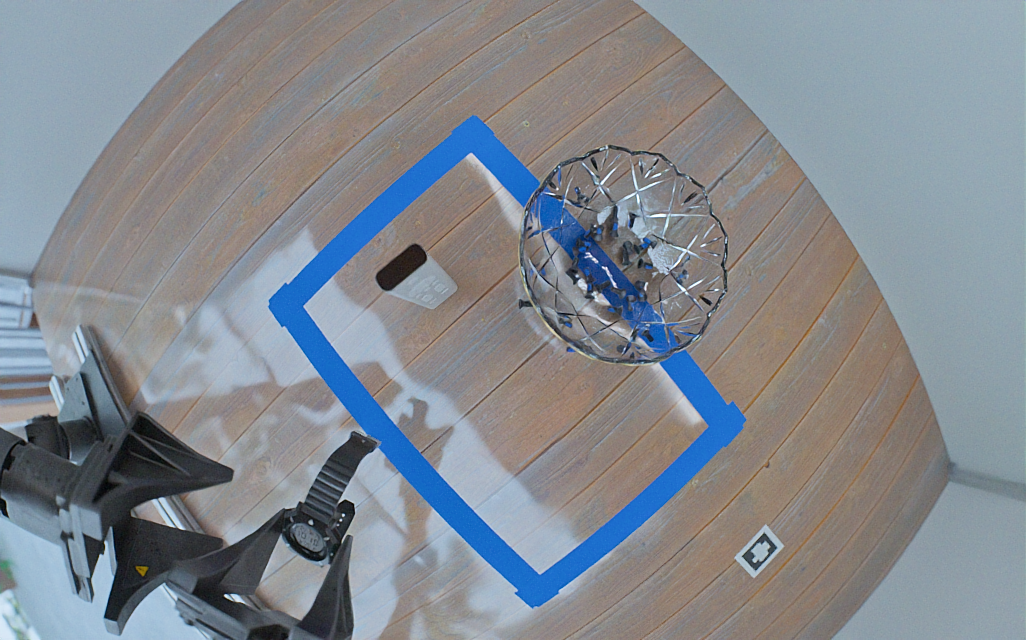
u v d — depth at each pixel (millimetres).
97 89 385
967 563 272
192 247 459
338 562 235
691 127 463
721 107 466
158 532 204
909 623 296
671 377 442
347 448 302
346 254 455
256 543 222
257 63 478
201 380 446
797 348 442
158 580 171
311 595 425
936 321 361
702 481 433
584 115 465
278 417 442
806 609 412
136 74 434
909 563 384
